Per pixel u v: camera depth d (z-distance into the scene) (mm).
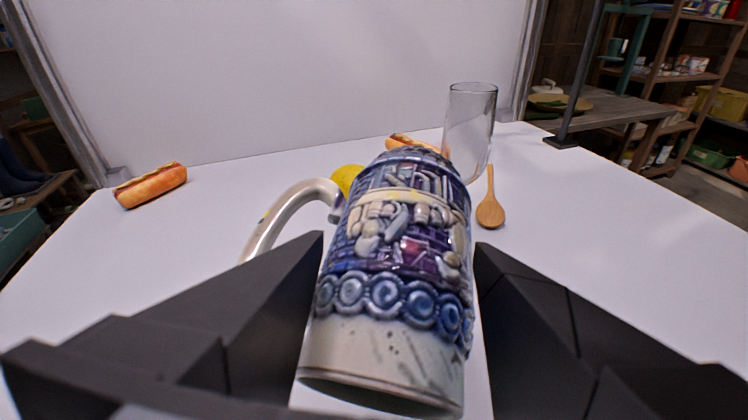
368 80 677
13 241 1167
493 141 696
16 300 329
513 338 74
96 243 435
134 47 510
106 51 498
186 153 654
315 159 662
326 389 121
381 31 623
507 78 771
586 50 536
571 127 1063
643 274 322
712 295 283
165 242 430
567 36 1488
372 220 119
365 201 132
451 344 95
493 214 438
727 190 1797
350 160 646
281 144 708
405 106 740
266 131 680
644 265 334
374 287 98
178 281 360
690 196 1768
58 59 476
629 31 1583
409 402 122
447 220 122
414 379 81
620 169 546
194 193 560
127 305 327
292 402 235
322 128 714
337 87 667
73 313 315
